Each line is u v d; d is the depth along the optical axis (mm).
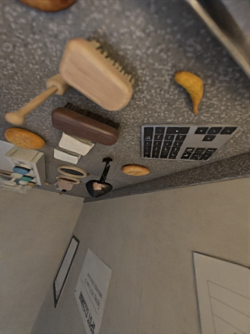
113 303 347
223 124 181
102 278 436
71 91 166
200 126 187
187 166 322
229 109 160
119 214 561
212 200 264
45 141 300
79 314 449
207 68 123
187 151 244
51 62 137
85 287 497
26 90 174
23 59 138
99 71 106
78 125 175
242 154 242
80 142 251
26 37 119
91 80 114
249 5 84
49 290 844
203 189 292
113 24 104
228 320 170
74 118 169
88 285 487
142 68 130
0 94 187
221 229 227
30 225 983
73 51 95
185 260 251
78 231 954
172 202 349
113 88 119
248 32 96
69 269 713
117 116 196
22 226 957
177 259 264
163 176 407
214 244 225
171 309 231
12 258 859
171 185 358
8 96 188
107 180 546
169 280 257
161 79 138
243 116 167
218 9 87
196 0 76
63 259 892
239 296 172
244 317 160
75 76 113
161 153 262
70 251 860
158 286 270
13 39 122
